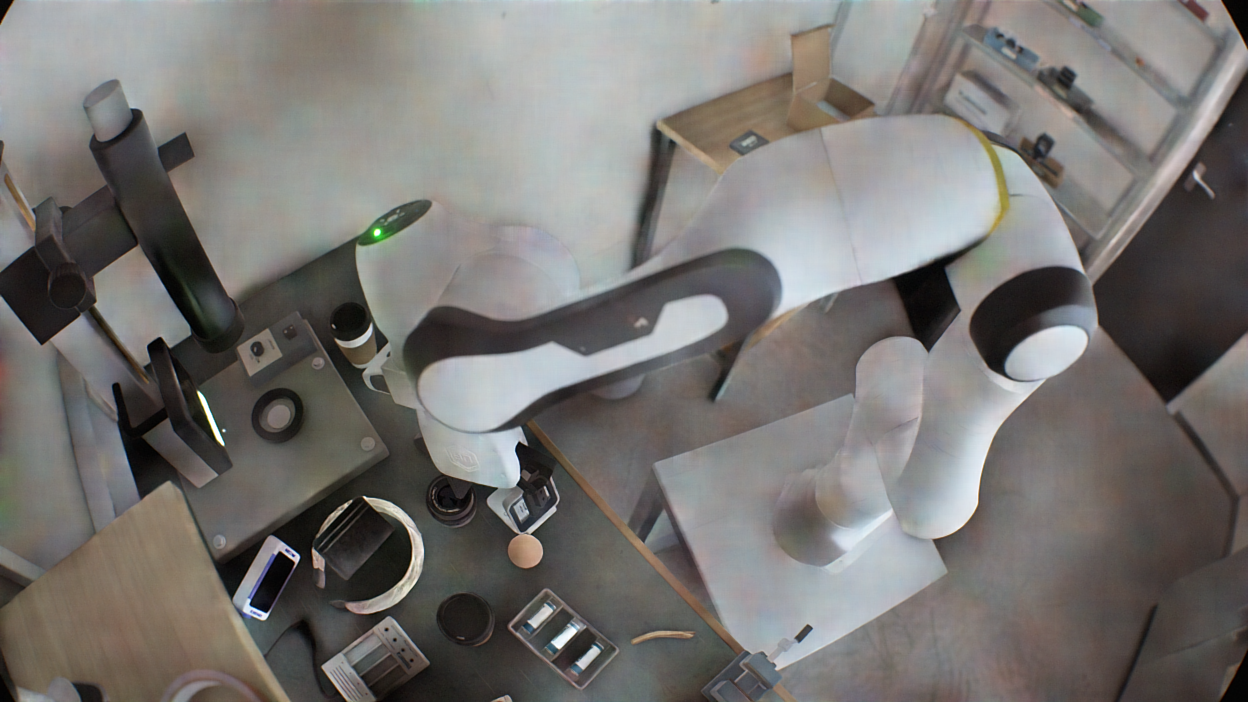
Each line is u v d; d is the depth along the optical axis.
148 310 0.790
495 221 1.312
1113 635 1.544
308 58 0.727
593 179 1.449
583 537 0.802
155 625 0.283
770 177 0.358
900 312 2.266
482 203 1.240
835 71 1.887
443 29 0.857
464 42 0.906
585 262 1.706
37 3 0.351
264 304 0.946
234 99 0.683
